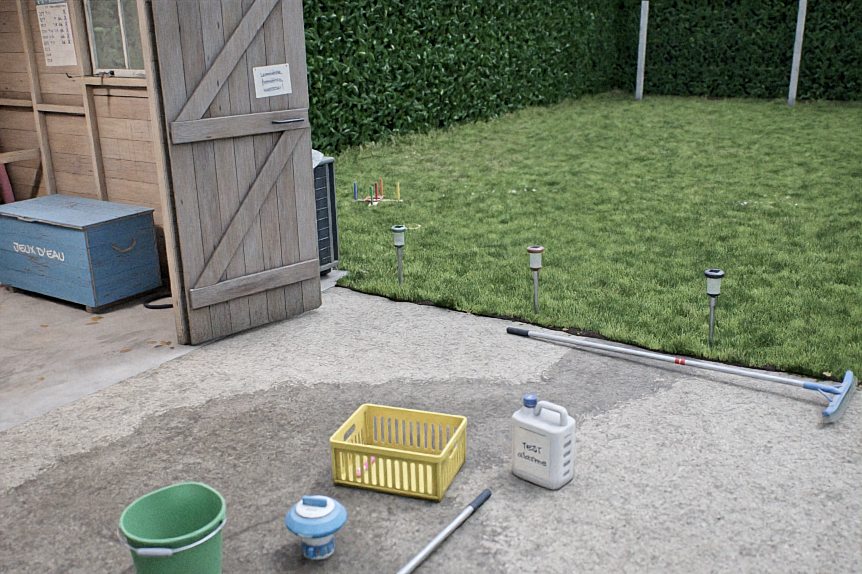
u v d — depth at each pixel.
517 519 2.678
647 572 2.413
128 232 4.676
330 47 9.285
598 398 3.500
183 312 4.078
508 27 12.568
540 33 13.366
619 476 2.912
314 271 4.476
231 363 3.933
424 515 2.710
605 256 5.477
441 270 5.215
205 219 4.002
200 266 4.036
